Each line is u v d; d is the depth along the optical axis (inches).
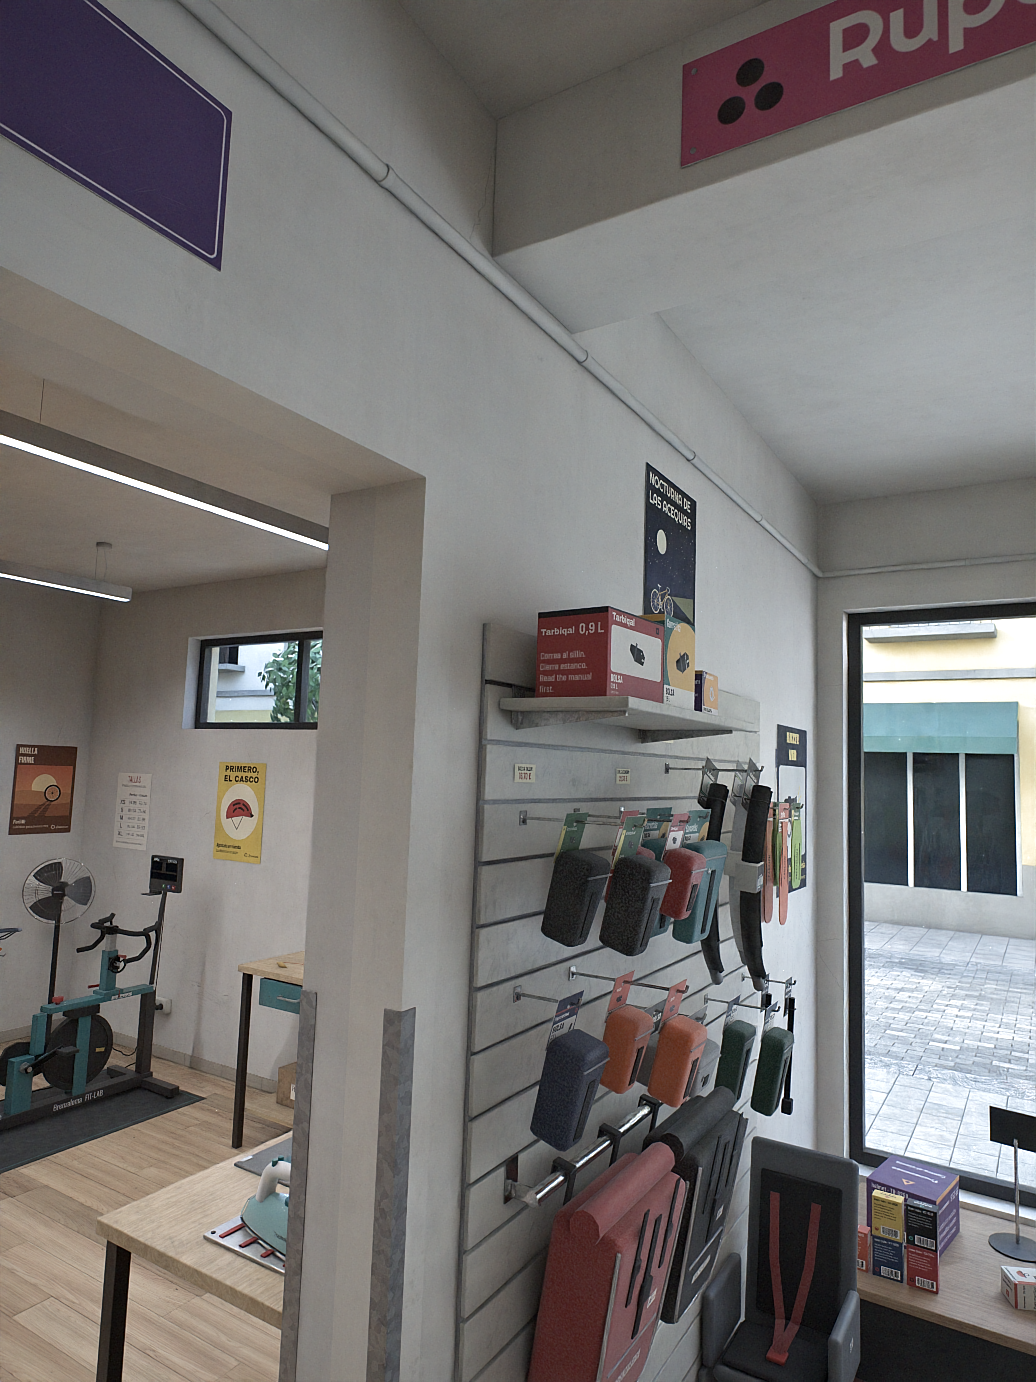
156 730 225.89
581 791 67.25
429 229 53.32
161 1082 188.96
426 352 52.78
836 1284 90.12
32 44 32.34
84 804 239.03
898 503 135.26
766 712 113.78
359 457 49.51
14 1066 167.74
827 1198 92.29
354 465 50.86
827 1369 83.78
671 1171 67.18
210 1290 63.05
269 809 201.09
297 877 194.23
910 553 133.58
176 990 211.52
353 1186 49.88
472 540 56.54
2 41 31.40
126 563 201.95
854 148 47.76
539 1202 55.04
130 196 35.68
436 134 54.17
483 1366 54.25
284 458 50.09
